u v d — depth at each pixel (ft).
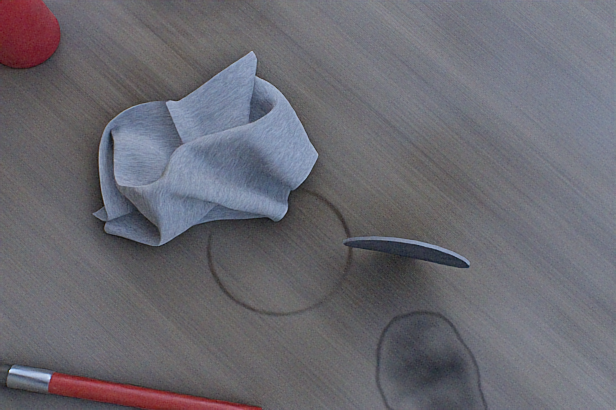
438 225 1.933
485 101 1.973
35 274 1.924
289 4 2.011
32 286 1.920
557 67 1.984
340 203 1.942
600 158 1.952
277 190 1.940
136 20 2.009
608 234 1.926
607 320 1.899
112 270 1.924
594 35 1.994
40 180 1.955
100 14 2.012
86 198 1.948
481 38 1.995
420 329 1.899
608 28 1.996
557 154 1.954
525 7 2.006
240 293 1.914
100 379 1.889
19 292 1.918
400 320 1.902
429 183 1.947
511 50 1.991
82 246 1.932
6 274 1.925
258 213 1.894
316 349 1.895
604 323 1.898
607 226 1.929
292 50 1.995
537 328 1.897
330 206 1.941
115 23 2.008
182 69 1.991
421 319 1.902
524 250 1.923
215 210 1.936
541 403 1.874
